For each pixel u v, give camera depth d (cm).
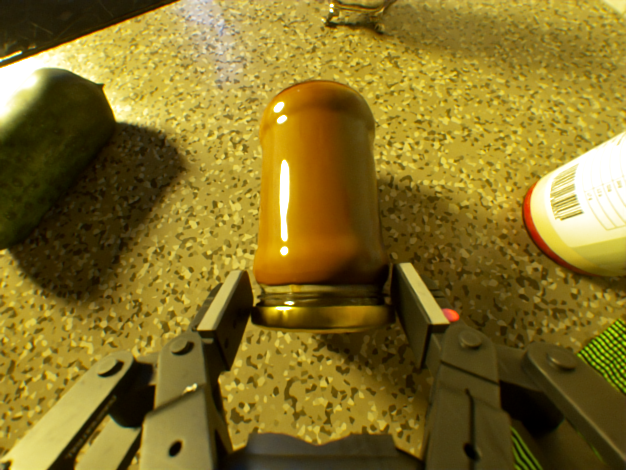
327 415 13.4
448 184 17.3
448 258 15.7
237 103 20.2
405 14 22.6
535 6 22.3
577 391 5.1
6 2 25.6
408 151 18.2
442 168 17.7
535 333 14.2
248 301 11.0
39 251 16.9
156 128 19.8
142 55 22.3
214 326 7.8
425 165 17.8
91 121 16.6
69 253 16.8
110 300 15.7
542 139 18.1
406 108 19.4
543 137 18.1
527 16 21.9
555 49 20.6
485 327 14.4
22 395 14.3
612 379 13.2
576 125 18.3
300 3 23.6
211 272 16.0
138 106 20.5
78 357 14.8
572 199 12.7
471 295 15.0
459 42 21.3
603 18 21.5
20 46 23.4
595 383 5.2
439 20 22.2
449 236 16.1
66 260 16.7
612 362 13.4
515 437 12.6
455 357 6.0
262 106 20.0
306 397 13.7
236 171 18.3
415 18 22.4
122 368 6.5
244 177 18.1
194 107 20.3
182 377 6.2
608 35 20.9
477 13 22.3
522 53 20.6
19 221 15.2
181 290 15.8
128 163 18.8
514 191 16.9
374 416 13.3
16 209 14.9
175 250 16.6
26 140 14.5
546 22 21.6
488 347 6.2
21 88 14.7
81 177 18.6
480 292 15.0
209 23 23.3
